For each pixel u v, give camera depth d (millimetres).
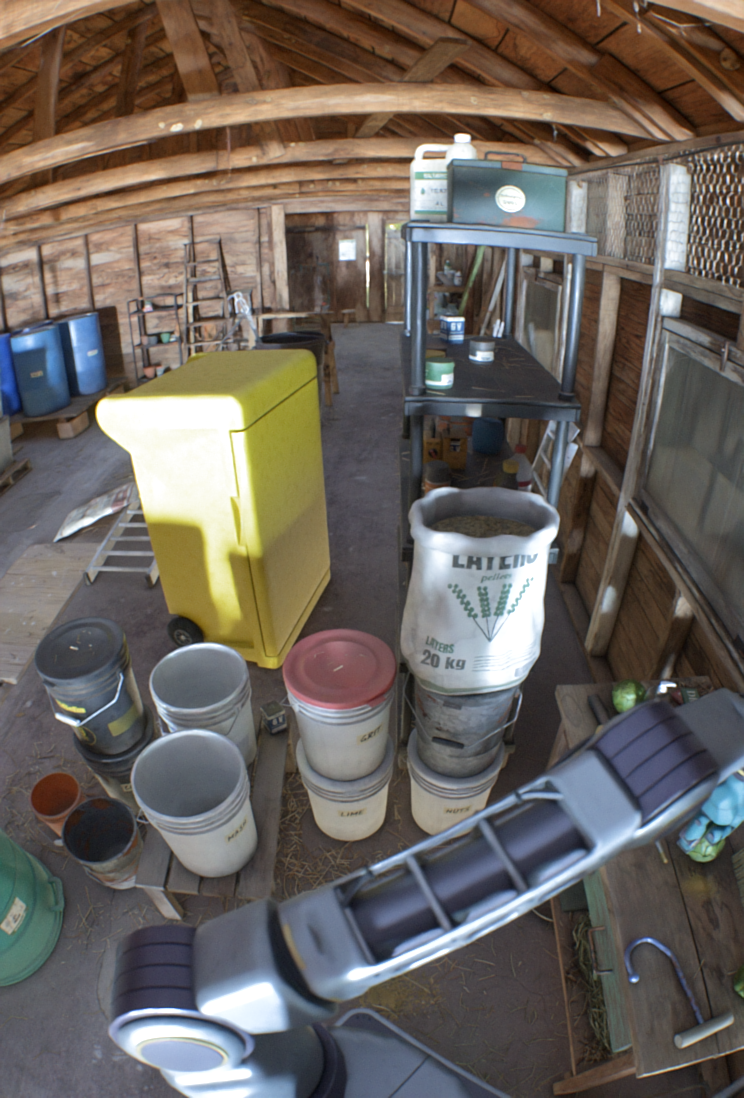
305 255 10008
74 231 5576
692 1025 723
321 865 1838
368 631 2925
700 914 928
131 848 1618
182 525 2379
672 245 1577
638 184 1894
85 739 1706
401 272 10147
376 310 10643
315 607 3092
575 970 1287
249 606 2491
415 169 1348
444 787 1735
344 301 10544
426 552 1326
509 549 1242
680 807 396
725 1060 1054
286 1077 400
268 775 1824
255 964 372
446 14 1527
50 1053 1117
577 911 1453
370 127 2137
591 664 2638
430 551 1313
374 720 1570
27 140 3885
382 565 3431
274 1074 392
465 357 1770
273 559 2462
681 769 407
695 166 1403
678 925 916
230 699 1625
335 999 373
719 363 1426
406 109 1438
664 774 409
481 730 1579
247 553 2338
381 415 5751
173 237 5811
